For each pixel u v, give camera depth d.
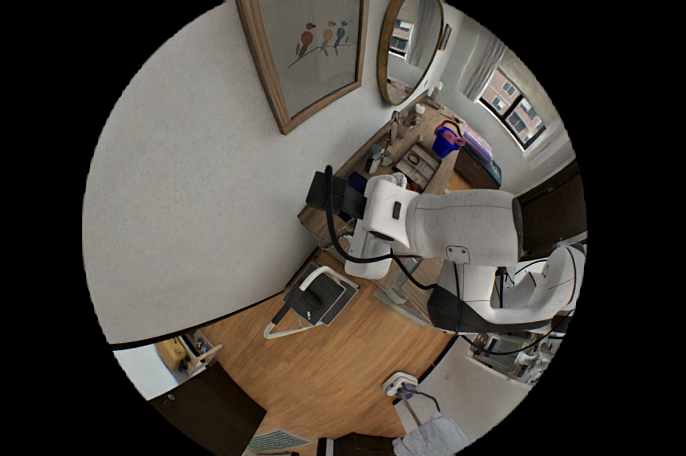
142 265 0.110
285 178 0.372
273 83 0.142
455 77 0.760
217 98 0.108
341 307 1.090
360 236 0.284
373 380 1.105
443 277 0.183
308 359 1.183
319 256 1.408
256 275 0.594
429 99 0.884
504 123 0.713
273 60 0.108
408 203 0.180
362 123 0.496
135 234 0.088
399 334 1.227
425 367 1.103
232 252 0.359
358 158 0.682
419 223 0.161
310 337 1.241
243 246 0.392
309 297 0.837
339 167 0.621
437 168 0.669
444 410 0.426
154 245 0.131
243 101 0.143
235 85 0.113
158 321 0.158
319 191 0.178
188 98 0.074
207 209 0.216
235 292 0.501
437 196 0.162
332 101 0.267
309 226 0.643
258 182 0.298
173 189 0.133
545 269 0.070
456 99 1.015
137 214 0.085
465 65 0.514
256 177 0.283
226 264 0.361
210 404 0.461
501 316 0.098
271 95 0.158
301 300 0.886
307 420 0.923
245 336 1.225
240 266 0.437
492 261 0.096
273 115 0.207
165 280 0.172
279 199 0.413
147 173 0.080
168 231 0.153
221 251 0.314
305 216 0.616
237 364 1.129
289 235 0.649
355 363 1.168
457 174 1.603
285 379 1.113
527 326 0.056
